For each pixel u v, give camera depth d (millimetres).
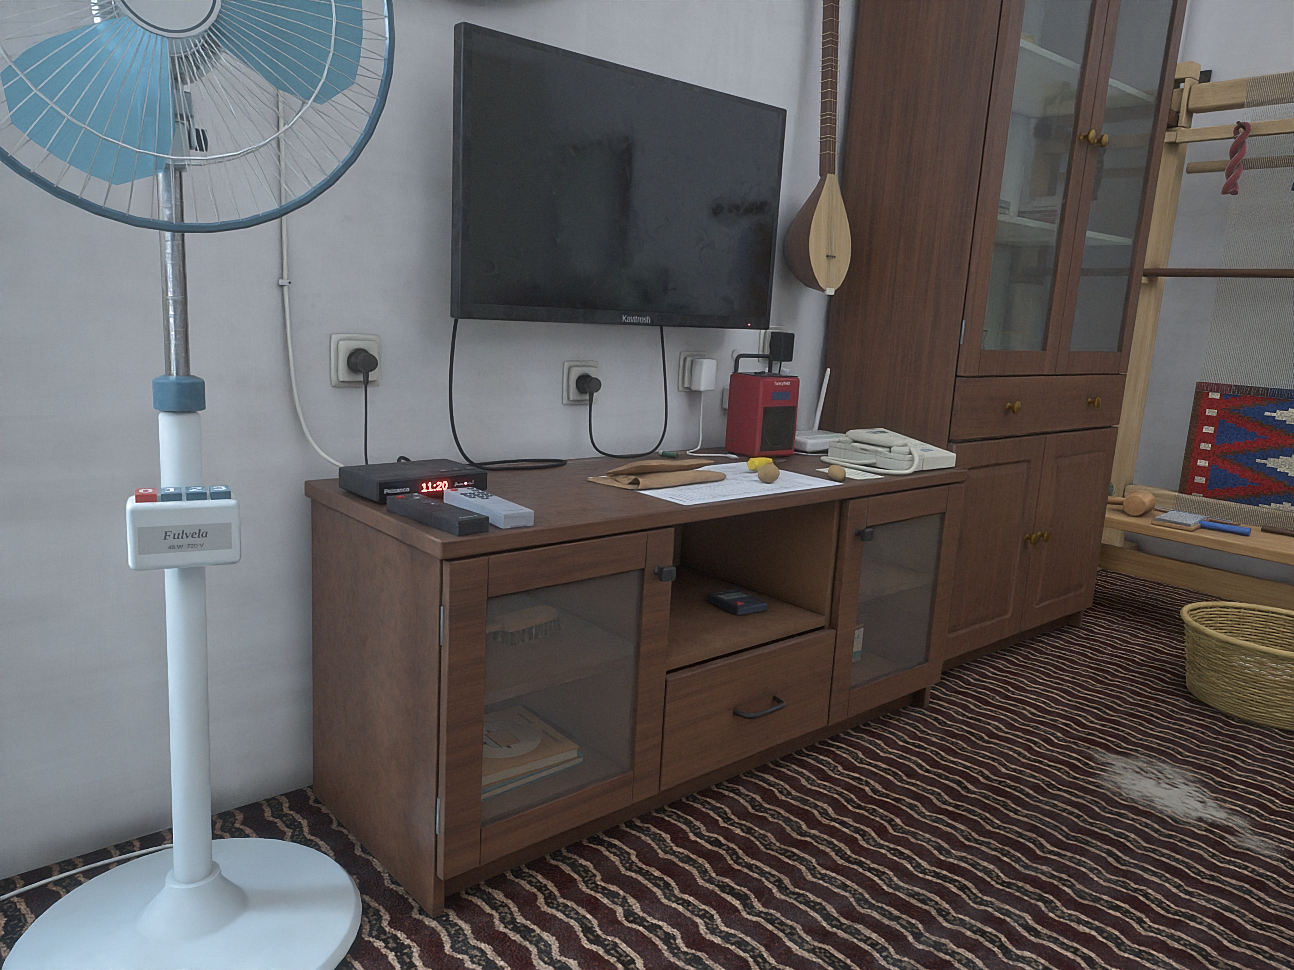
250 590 1451
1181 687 2234
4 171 1166
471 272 1481
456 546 1157
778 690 1638
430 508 1220
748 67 1938
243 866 1295
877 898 1358
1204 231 3214
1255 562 3180
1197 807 1675
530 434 1741
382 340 1519
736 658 1552
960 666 2280
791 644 1639
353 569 1362
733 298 1873
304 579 1504
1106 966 1249
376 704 1340
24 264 1194
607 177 1621
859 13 2095
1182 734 1975
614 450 1881
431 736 1222
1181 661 2410
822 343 2250
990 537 2173
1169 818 1634
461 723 1208
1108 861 1491
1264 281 2955
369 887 1318
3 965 1127
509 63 1463
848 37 2120
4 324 1192
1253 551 2398
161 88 913
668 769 1485
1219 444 3063
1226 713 2099
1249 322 2993
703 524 1947
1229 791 1744
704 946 1235
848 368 2190
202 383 1071
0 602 1241
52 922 1183
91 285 1244
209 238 1327
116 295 1265
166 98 916
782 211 2079
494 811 1379
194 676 1121
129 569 1334
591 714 1586
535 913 1281
